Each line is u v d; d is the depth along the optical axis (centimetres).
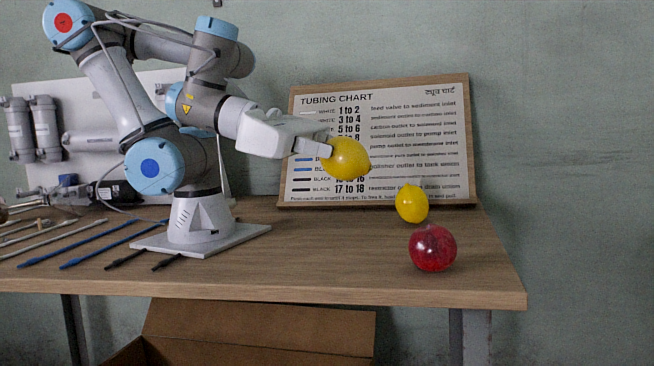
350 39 118.4
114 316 151.4
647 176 108.2
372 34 116.9
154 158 67.3
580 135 110.0
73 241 91.7
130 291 66.6
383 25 115.9
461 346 119.7
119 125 69.6
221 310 125.6
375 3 115.4
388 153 105.6
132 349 124.6
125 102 68.7
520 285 55.9
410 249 61.9
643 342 115.0
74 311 147.2
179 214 81.5
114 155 124.4
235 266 70.0
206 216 81.6
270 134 55.9
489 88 112.9
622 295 114.2
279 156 56.6
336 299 59.3
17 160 124.7
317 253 73.6
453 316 118.8
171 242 82.7
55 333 158.6
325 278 62.5
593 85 107.5
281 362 116.6
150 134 68.2
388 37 116.2
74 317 147.6
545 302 118.8
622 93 106.5
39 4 137.4
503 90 112.2
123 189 118.2
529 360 122.4
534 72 109.9
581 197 112.4
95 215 116.5
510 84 111.6
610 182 110.3
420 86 110.5
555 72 108.9
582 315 117.3
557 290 117.6
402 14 114.4
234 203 93.0
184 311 128.6
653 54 103.7
